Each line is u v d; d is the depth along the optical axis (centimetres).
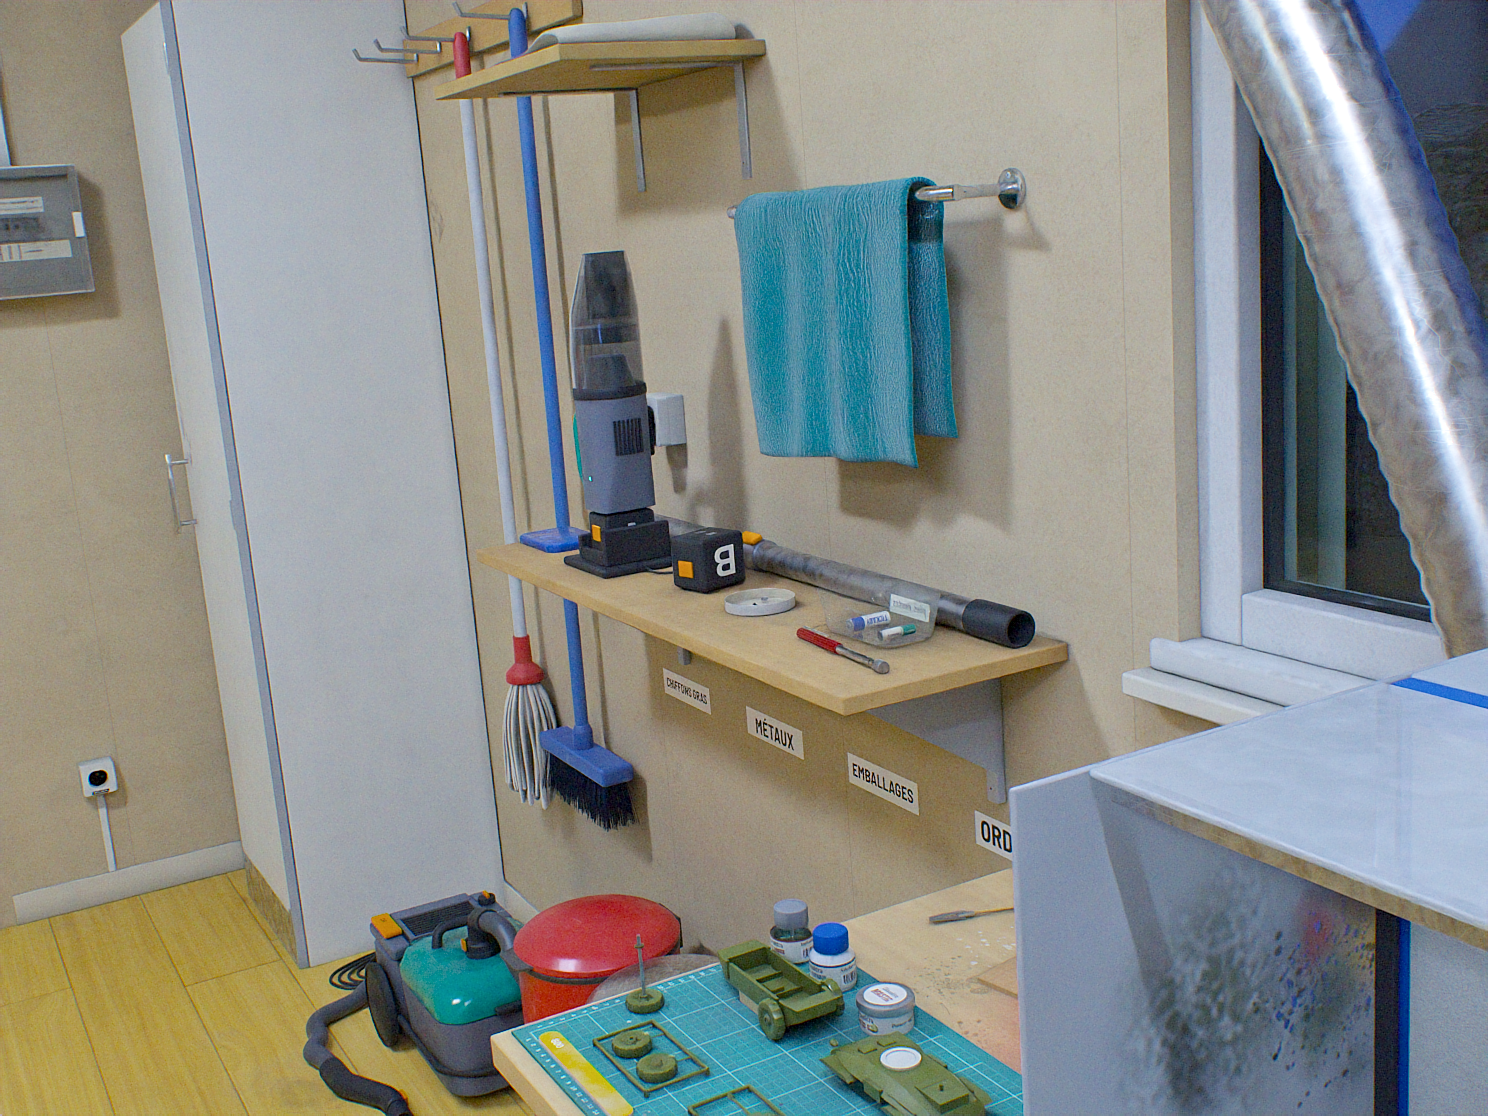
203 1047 288.2
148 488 349.3
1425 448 104.1
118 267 339.8
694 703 238.8
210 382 295.7
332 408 302.7
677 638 176.6
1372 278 105.8
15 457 335.6
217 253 288.7
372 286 303.0
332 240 298.2
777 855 223.5
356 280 301.4
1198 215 138.4
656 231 223.9
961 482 171.0
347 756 314.1
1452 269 105.2
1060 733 163.3
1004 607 160.2
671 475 232.8
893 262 159.4
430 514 315.1
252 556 299.6
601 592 198.2
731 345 210.4
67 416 339.3
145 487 349.0
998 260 159.3
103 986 316.0
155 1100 271.2
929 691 151.9
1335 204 107.1
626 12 220.7
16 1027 301.7
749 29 193.2
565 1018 130.2
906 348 159.7
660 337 228.3
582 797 265.7
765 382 183.4
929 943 138.9
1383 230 105.6
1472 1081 94.8
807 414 177.0
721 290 210.3
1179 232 138.8
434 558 316.8
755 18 191.6
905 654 160.0
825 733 205.8
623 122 227.2
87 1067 284.3
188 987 312.6
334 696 311.1
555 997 229.6
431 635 318.8
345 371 302.9
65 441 339.8
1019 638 160.7
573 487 266.2
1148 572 147.9
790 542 205.4
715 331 213.6
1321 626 134.1
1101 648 155.5
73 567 344.3
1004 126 155.1
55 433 338.6
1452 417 103.4
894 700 150.1
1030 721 167.4
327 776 312.8
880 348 165.3
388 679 315.9
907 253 157.5
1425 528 105.0
